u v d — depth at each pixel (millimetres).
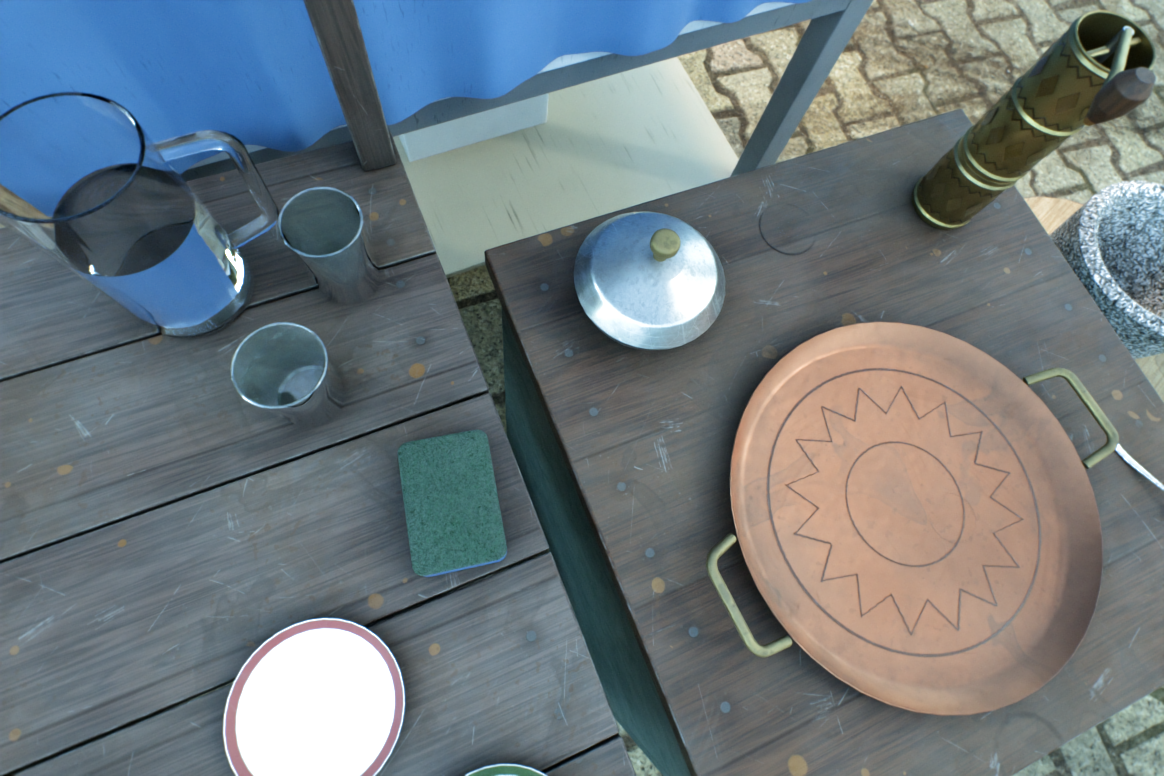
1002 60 1787
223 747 415
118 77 499
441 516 445
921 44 1774
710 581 482
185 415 480
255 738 411
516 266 550
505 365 804
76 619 430
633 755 1135
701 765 441
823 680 467
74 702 415
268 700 421
